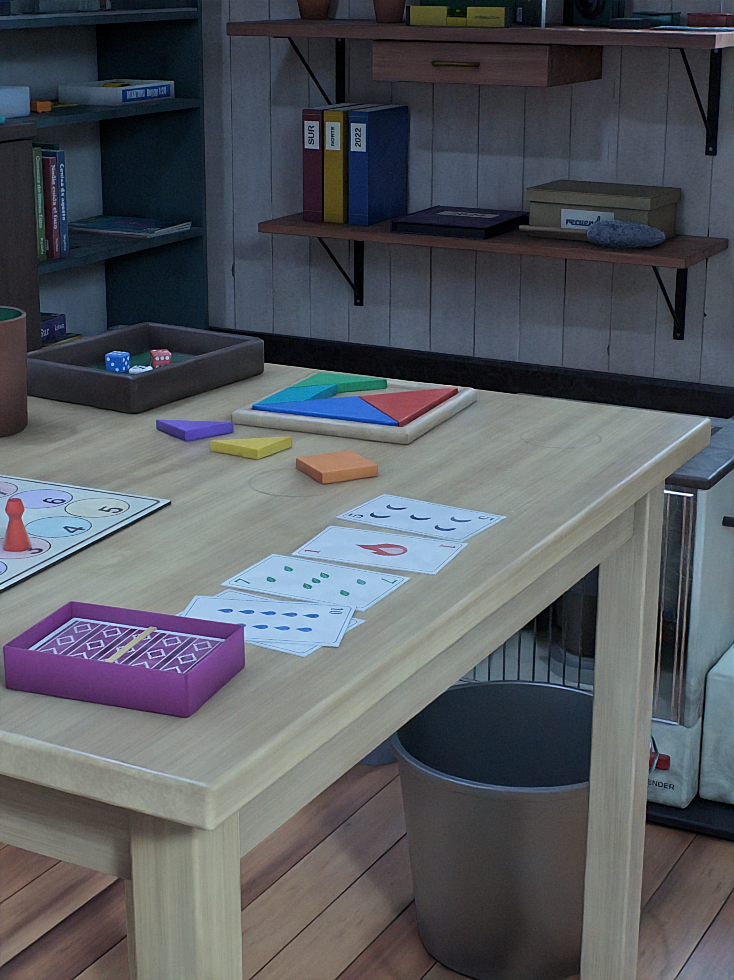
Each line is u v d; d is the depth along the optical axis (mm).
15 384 1258
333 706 820
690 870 2017
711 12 3620
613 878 1391
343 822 2132
